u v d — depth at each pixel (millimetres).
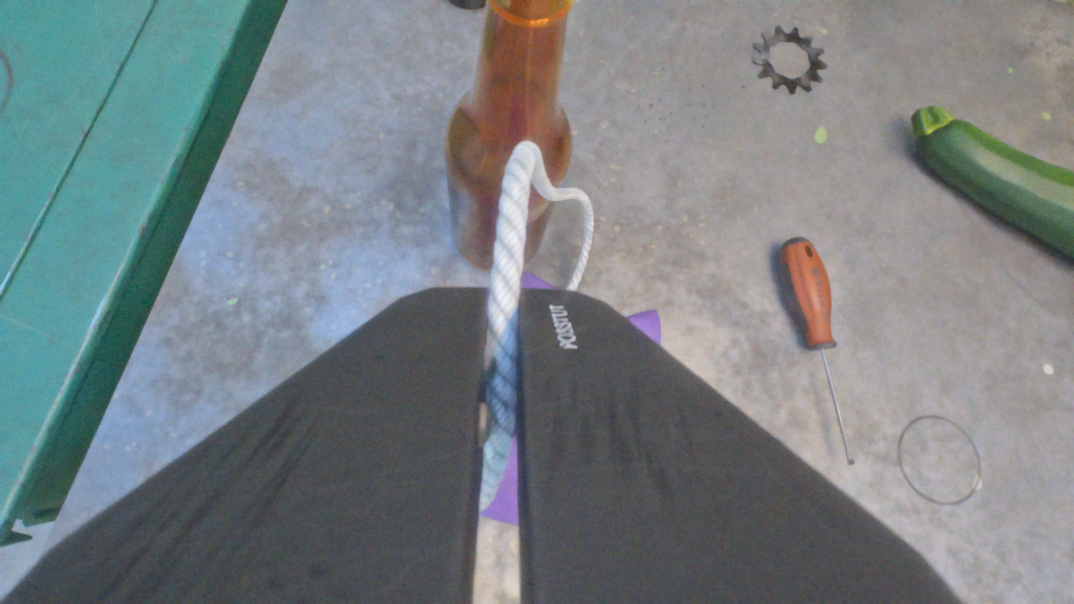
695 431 61
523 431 67
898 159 405
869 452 350
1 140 331
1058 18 450
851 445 350
